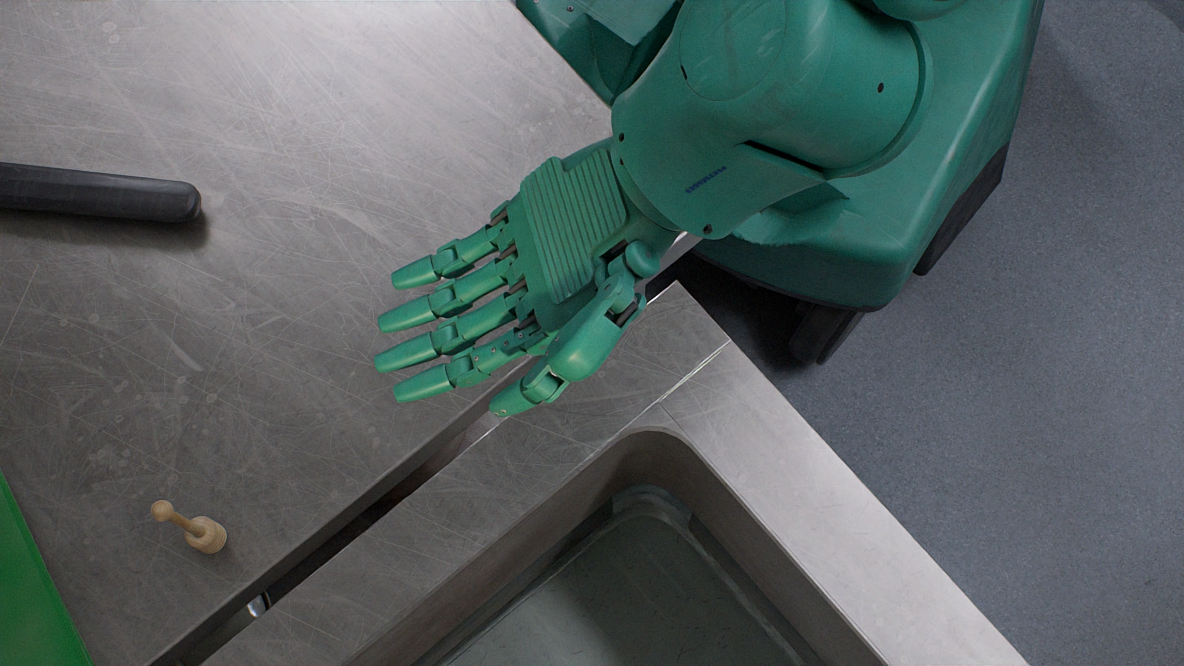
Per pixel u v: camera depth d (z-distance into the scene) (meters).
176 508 0.904
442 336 0.699
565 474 0.911
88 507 0.904
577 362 0.606
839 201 1.512
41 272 0.950
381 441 0.917
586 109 0.986
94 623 0.882
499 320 0.686
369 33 1.003
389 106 0.986
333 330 0.939
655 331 0.939
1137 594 1.762
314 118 0.984
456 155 0.976
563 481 0.910
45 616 0.878
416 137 0.980
